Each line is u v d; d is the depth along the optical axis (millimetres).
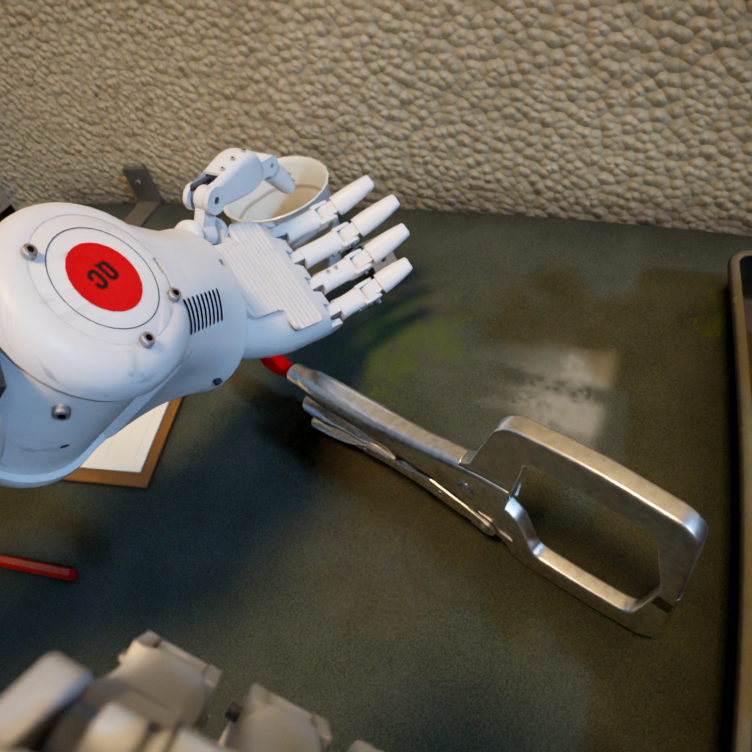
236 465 394
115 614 342
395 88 444
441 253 483
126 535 375
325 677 299
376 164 507
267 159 334
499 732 266
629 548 309
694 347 380
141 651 84
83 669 53
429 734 272
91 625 340
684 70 360
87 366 176
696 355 375
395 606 316
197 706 77
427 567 326
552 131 430
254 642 317
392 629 308
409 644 302
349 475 373
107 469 405
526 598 305
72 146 599
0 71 540
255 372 442
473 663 289
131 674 67
